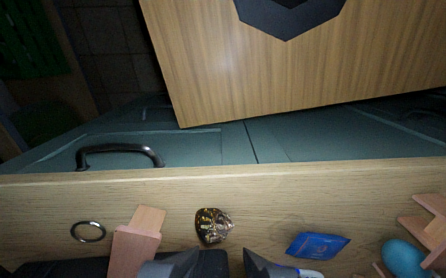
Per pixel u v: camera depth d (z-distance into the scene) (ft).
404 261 0.844
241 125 1.394
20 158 1.010
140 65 2.945
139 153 1.076
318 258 0.948
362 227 0.918
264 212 0.831
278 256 1.031
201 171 0.740
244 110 1.105
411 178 0.755
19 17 1.951
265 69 0.989
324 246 0.889
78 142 1.247
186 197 0.763
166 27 0.874
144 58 2.895
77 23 2.629
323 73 1.011
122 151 1.106
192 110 1.093
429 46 0.960
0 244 0.880
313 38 0.921
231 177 0.716
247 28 0.888
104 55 2.852
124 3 2.532
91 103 2.847
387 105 1.889
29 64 2.034
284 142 1.157
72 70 2.595
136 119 1.611
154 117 1.651
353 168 0.729
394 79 1.042
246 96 1.061
